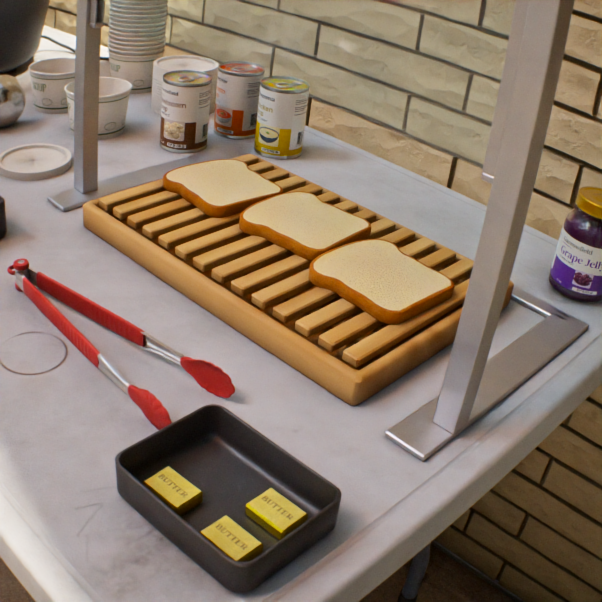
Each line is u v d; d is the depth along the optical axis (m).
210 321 0.727
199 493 0.523
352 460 0.591
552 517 1.246
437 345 0.714
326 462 0.586
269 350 0.693
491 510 1.341
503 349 0.731
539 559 1.294
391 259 0.765
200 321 0.725
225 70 1.080
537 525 1.276
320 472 0.576
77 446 0.565
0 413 0.582
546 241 0.963
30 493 0.516
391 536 0.527
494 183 0.518
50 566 0.465
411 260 0.768
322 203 0.856
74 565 0.469
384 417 0.638
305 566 0.497
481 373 0.602
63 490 0.525
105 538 0.494
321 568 0.497
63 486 0.528
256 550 0.487
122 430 0.587
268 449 0.551
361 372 0.637
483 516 1.368
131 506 0.520
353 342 0.687
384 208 0.981
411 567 1.275
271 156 1.078
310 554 0.506
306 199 0.860
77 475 0.539
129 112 1.189
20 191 0.916
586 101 0.982
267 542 0.506
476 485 0.596
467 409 0.616
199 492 0.523
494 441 0.625
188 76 1.047
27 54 1.298
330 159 1.101
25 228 0.838
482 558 1.395
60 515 0.504
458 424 0.616
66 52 1.477
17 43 1.250
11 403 0.594
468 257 0.896
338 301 0.714
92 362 0.639
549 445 1.209
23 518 0.497
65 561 0.472
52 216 0.869
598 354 0.753
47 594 0.451
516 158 0.499
